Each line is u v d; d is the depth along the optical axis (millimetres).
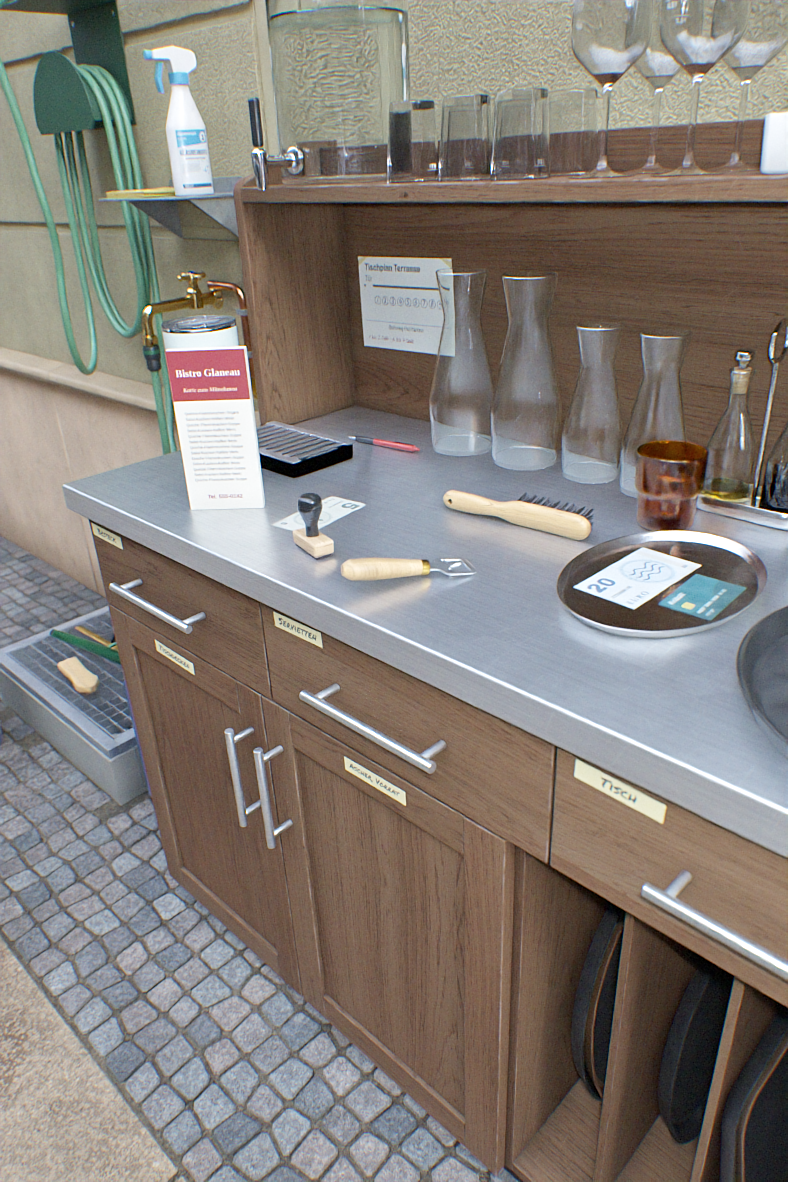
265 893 1339
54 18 1956
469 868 903
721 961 695
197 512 1125
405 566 905
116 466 2510
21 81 2155
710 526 1011
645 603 837
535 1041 1043
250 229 1307
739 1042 823
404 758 840
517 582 901
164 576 1165
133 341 2232
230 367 1043
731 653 758
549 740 715
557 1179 1098
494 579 910
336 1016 1301
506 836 837
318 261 1418
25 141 1748
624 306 1131
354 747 978
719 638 782
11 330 2747
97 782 2031
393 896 1054
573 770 736
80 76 1771
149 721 1409
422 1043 1144
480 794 842
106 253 2168
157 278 1987
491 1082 1036
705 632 792
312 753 1053
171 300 1827
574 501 1102
